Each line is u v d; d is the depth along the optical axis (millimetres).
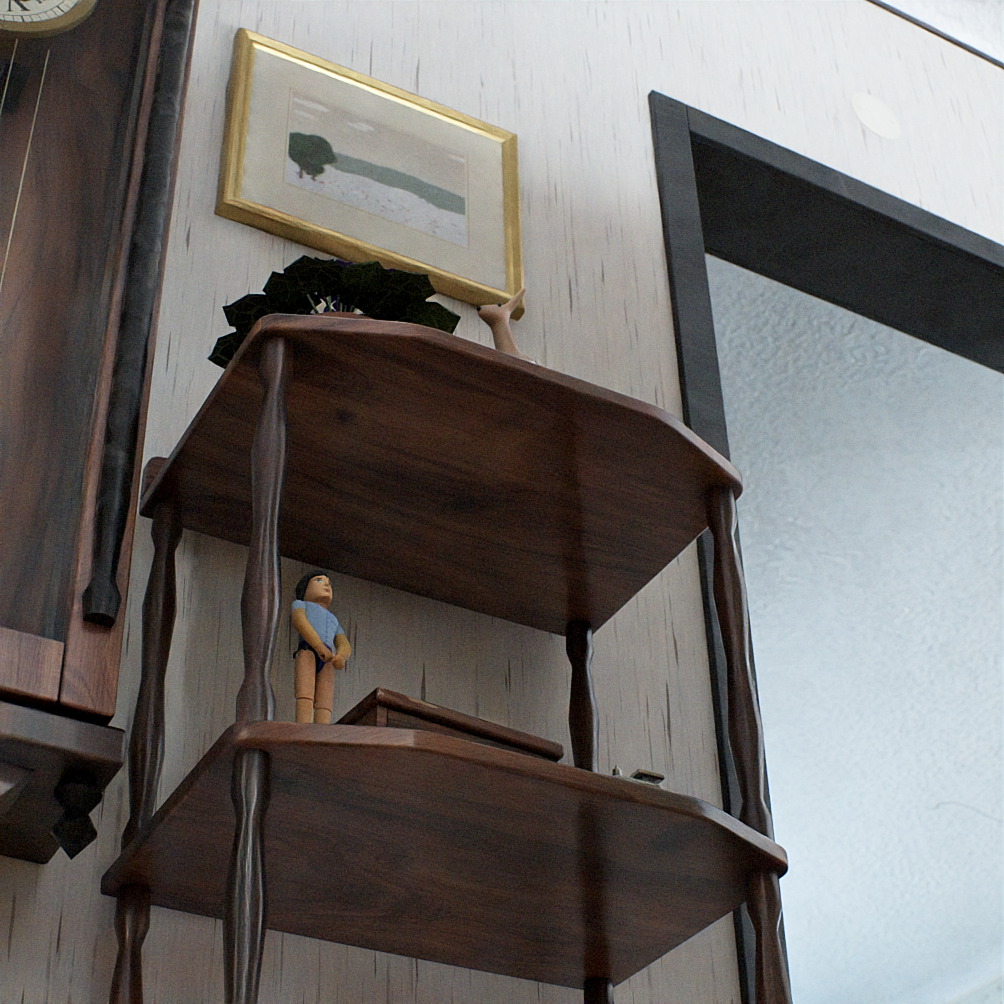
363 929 1381
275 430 1301
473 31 2182
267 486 1274
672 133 2252
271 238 1823
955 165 2593
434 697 1618
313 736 1153
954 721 4653
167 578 1466
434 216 1942
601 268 2057
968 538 4004
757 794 1349
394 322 1363
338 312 1493
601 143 2186
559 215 2071
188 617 1534
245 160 1845
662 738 1725
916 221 2431
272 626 1212
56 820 1286
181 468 1476
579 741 1595
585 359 1960
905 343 3483
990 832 5178
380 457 1470
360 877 1307
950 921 5678
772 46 2514
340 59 2029
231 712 1505
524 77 2182
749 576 4101
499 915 1365
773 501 3878
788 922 5634
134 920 1293
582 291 2018
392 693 1263
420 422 1436
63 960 1316
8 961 1294
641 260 2101
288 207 1839
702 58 2405
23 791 1250
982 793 4981
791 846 5203
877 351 3500
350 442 1454
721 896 1349
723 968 1614
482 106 2110
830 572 4096
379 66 2056
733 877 1323
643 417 1438
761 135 2374
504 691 1661
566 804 1223
